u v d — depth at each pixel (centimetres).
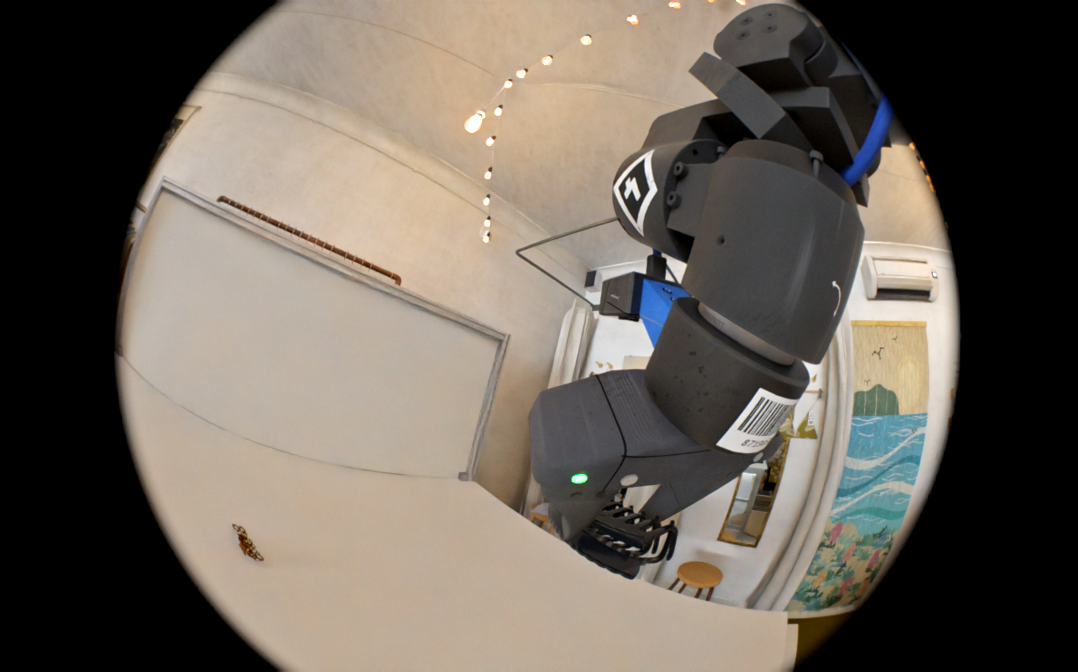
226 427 31.5
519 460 213.5
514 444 210.1
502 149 137.3
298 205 99.2
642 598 30.9
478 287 188.2
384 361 68.1
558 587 34.9
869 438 53.6
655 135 10.1
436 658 12.2
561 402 9.0
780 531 80.7
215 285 30.2
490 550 44.5
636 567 9.3
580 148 125.2
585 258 246.0
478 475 186.0
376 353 66.4
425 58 72.0
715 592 87.8
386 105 101.4
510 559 42.6
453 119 115.9
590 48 63.3
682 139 8.0
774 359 5.5
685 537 126.1
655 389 8.0
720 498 122.5
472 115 112.5
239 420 35.3
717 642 12.6
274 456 39.3
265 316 43.2
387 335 68.8
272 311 44.7
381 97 94.4
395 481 63.0
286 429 46.1
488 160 148.5
